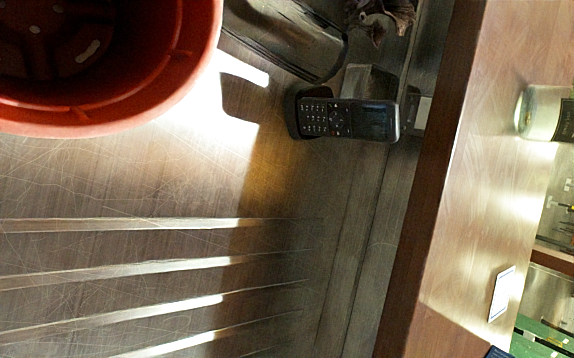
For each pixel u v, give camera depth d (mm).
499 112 520
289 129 482
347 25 532
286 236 519
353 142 586
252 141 451
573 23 704
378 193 570
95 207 341
